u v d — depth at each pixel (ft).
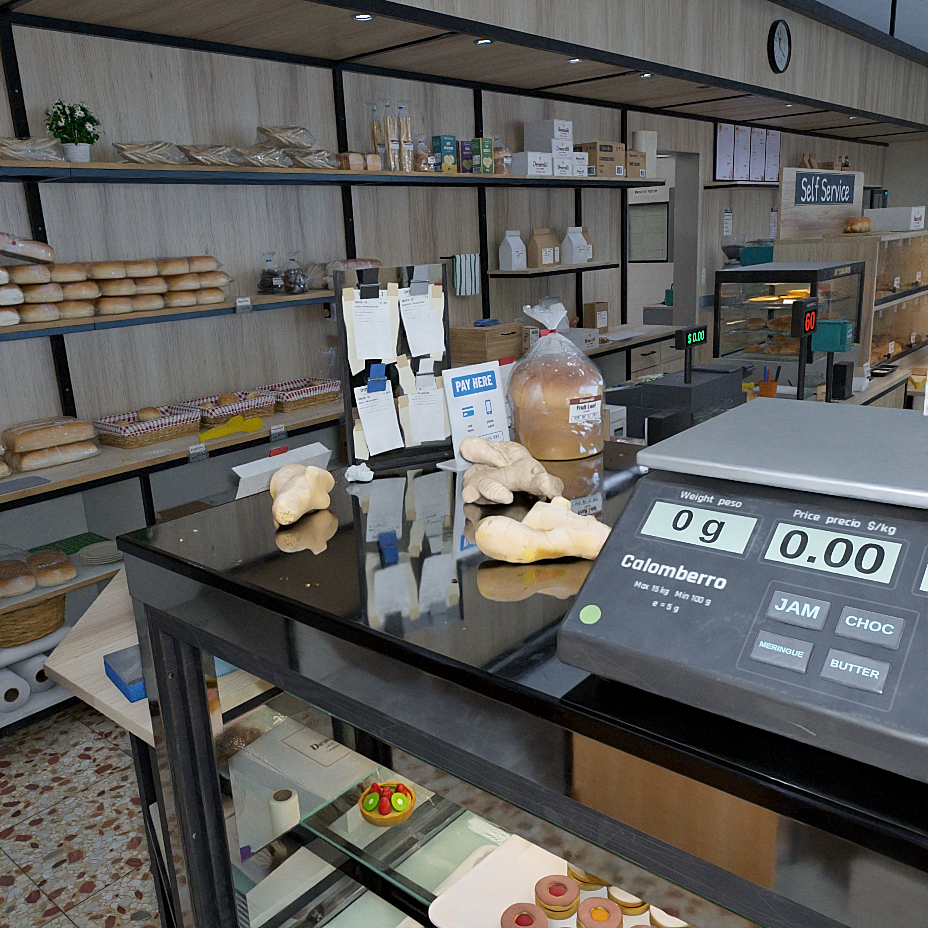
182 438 10.377
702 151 21.844
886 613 1.750
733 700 1.793
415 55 12.536
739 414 2.592
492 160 14.393
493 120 15.582
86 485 8.968
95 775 8.782
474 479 3.481
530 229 16.850
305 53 12.037
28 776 8.820
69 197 10.063
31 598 8.719
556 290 17.797
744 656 1.814
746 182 21.923
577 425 4.041
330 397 12.150
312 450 5.365
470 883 3.599
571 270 16.309
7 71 9.304
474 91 15.055
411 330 4.085
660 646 1.913
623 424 8.944
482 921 3.425
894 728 1.596
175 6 9.356
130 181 10.420
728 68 16.751
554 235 17.484
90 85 10.073
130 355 10.901
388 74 13.406
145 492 9.492
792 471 1.988
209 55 11.170
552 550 2.808
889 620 1.725
